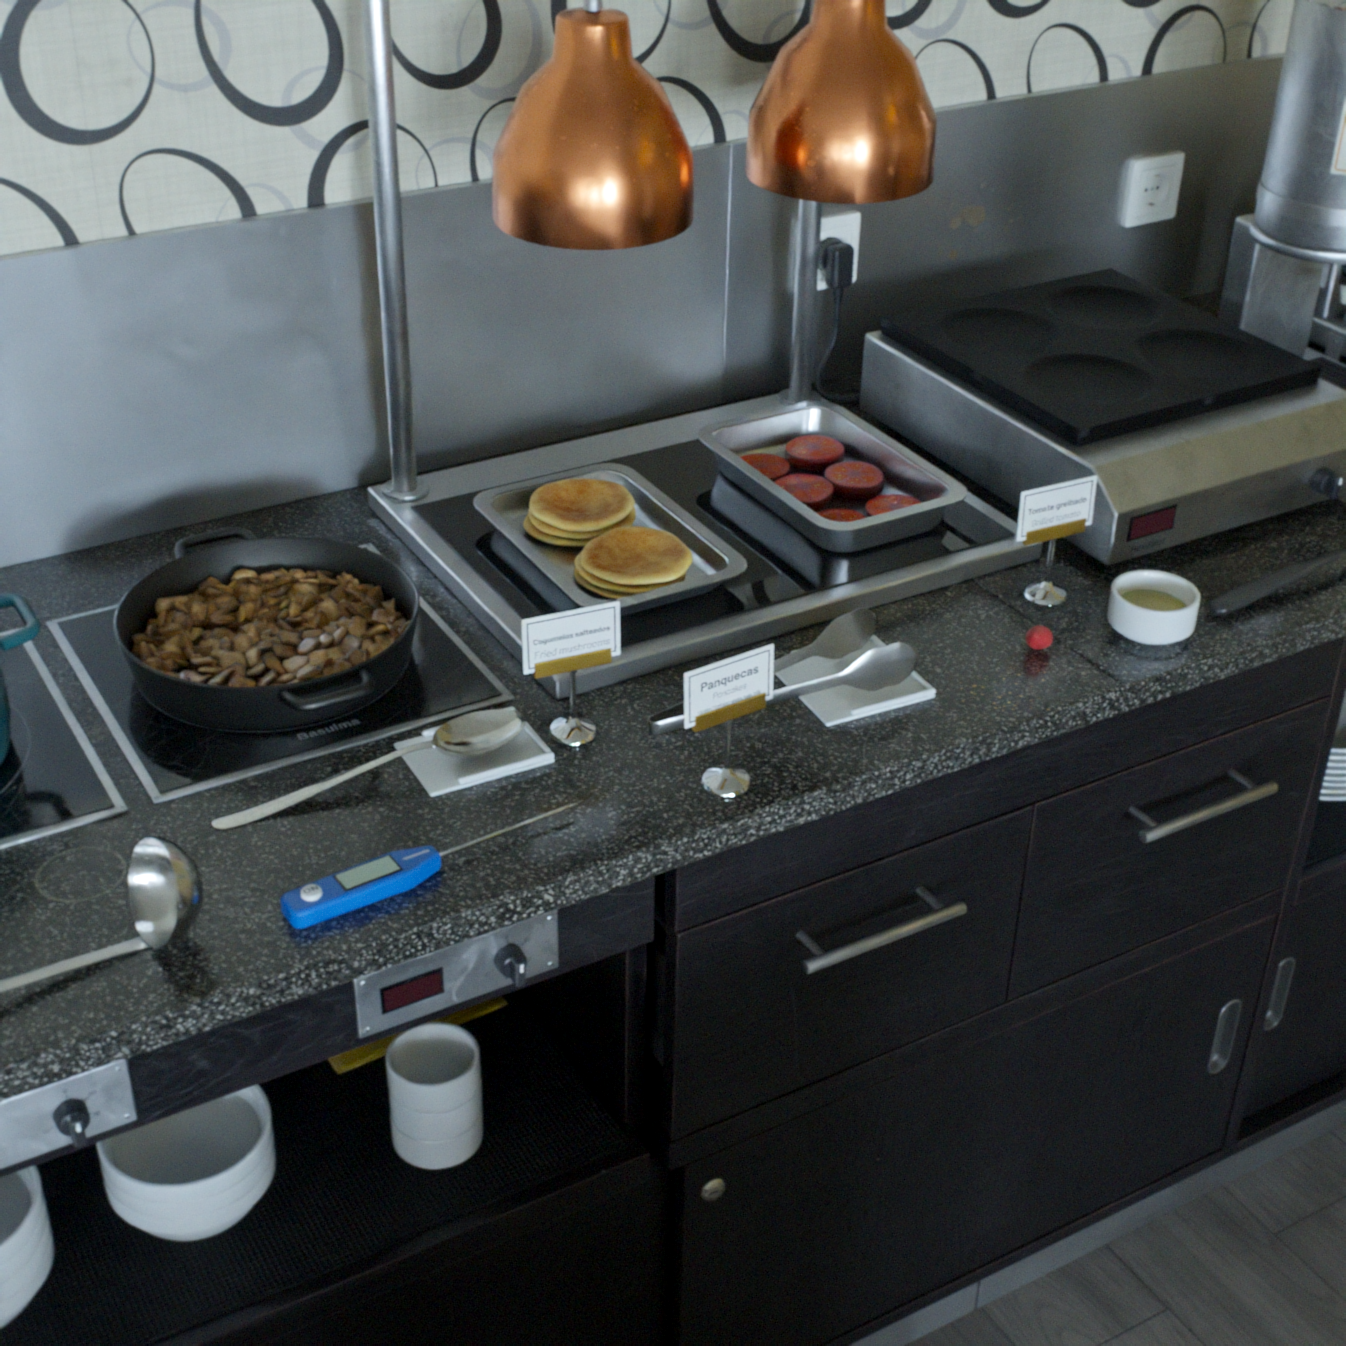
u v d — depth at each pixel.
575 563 1.786
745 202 2.090
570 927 1.519
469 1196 1.656
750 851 1.585
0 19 1.631
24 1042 1.298
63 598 1.803
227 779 1.556
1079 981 1.928
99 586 1.823
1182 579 1.786
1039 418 1.920
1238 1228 2.346
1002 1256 2.113
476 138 1.907
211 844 1.487
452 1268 1.679
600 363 2.093
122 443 1.853
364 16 1.695
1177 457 1.887
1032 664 1.734
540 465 2.010
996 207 2.276
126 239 1.764
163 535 1.911
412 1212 1.639
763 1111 1.761
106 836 1.494
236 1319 1.546
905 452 1.955
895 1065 1.834
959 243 2.273
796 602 1.777
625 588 1.751
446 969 1.465
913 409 2.078
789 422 2.039
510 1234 1.660
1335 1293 2.264
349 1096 1.754
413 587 1.721
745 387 2.211
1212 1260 2.303
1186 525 1.897
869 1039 1.793
